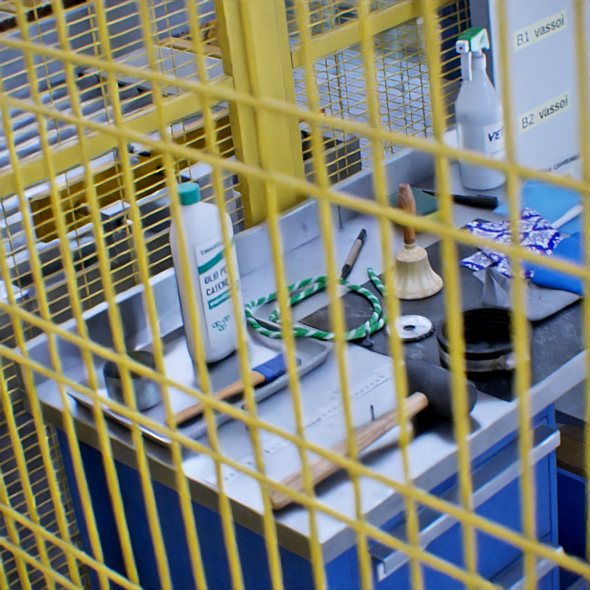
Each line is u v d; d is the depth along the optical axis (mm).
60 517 617
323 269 2283
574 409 2742
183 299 2026
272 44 2316
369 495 1757
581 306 2091
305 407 1943
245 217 2415
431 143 374
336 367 2023
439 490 1892
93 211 503
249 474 494
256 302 2182
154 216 2858
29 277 2687
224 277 2030
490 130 2425
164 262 2762
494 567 2031
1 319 2535
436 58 365
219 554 2013
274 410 1945
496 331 2038
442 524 1863
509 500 2012
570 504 2643
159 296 2183
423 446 1834
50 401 2027
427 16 361
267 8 2289
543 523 2090
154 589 2191
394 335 418
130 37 2464
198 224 1976
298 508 1750
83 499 594
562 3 2617
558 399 2778
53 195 518
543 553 404
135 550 2184
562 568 2658
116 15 2432
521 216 2347
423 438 1849
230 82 2295
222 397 1966
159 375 511
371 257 2300
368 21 378
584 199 348
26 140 3252
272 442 1878
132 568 590
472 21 2519
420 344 2050
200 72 432
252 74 416
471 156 365
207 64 3141
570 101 2707
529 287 2134
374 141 392
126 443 1915
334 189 2390
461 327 2033
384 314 2135
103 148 2156
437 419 1883
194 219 1973
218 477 514
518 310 379
